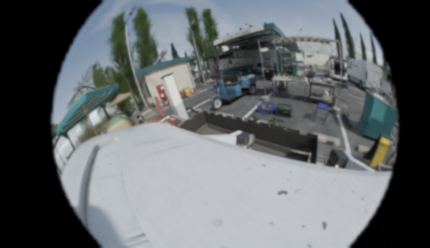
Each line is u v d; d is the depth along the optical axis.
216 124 0.710
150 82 5.190
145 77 4.846
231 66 8.810
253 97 3.858
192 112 3.842
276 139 0.445
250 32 4.492
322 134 1.367
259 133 0.498
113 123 3.417
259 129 0.485
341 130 1.331
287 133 0.390
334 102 1.991
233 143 0.076
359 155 0.702
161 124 0.065
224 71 8.321
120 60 6.073
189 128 0.686
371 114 0.564
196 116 0.710
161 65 5.253
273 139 0.457
